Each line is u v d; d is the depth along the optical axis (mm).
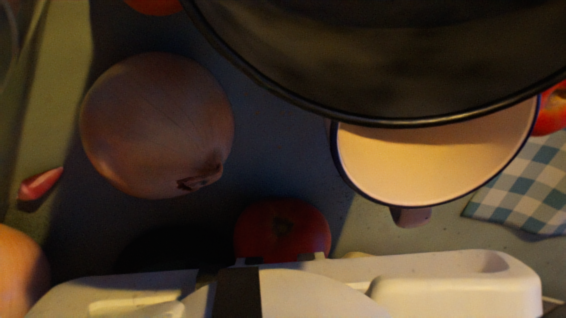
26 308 315
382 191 240
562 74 106
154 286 221
